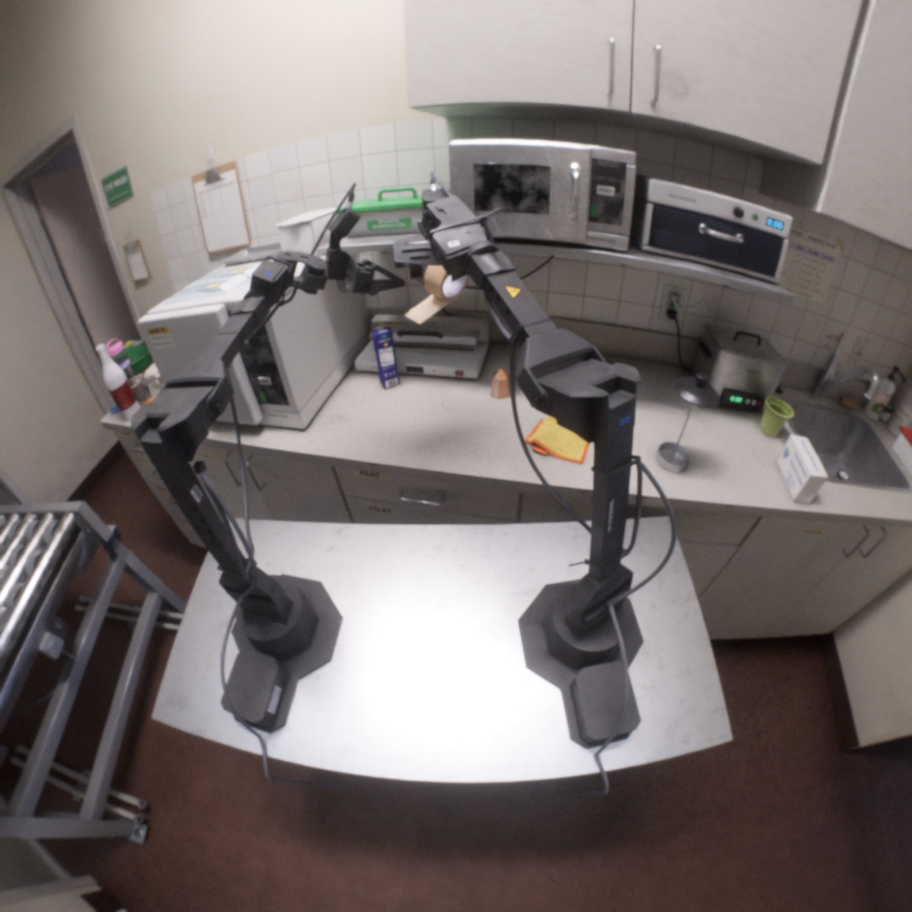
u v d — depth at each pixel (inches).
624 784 37.15
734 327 39.82
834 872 20.41
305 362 35.39
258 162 36.91
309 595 25.89
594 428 14.65
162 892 22.75
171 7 21.49
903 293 27.49
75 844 23.78
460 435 35.97
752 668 45.99
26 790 17.81
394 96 30.50
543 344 15.95
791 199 23.06
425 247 22.95
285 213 41.72
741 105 16.77
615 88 19.01
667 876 26.23
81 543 34.65
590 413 14.53
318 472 38.07
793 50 12.62
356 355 45.99
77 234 58.26
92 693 41.79
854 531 28.07
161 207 41.67
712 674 20.00
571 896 26.45
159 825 29.28
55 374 64.89
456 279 26.87
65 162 50.05
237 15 23.11
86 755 33.70
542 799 37.15
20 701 36.53
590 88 19.49
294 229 32.82
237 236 44.00
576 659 20.63
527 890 27.66
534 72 19.51
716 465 31.85
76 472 74.74
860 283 29.53
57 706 25.47
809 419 39.71
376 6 23.02
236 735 18.03
